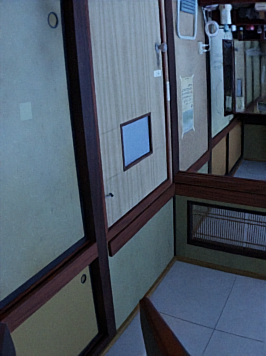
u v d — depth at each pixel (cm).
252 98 281.7
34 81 121.3
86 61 138.5
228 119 379.5
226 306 200.7
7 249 117.4
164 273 237.5
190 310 202.4
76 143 147.4
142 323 9.9
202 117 286.9
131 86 176.4
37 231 130.9
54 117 133.3
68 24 130.6
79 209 154.1
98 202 157.3
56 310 145.0
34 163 126.2
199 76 271.6
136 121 187.8
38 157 127.8
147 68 190.3
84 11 133.0
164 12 202.9
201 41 270.5
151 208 207.0
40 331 136.1
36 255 131.4
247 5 239.7
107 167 164.0
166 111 215.9
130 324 196.6
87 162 147.1
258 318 185.1
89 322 169.8
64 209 144.6
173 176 236.8
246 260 224.9
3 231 115.2
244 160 470.7
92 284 169.0
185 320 194.7
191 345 174.6
